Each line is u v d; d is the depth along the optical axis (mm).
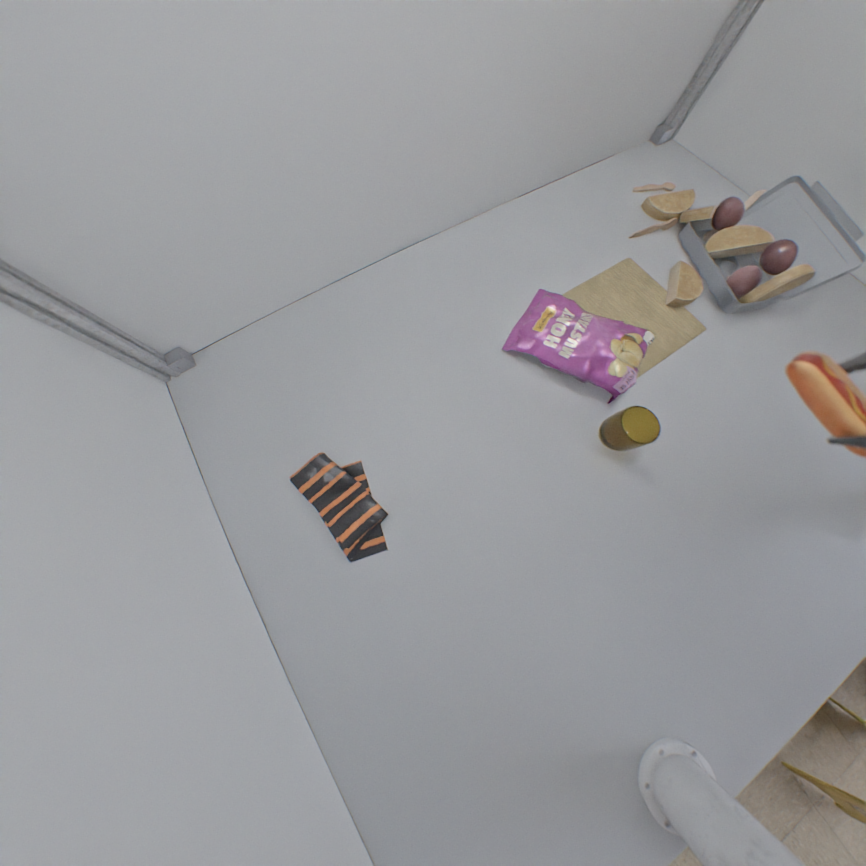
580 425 564
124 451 405
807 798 963
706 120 747
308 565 493
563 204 741
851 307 648
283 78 348
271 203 461
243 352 615
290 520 515
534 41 458
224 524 513
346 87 388
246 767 311
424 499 525
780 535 502
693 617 466
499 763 412
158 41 277
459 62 431
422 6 357
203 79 314
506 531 508
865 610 465
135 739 242
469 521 513
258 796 303
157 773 241
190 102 324
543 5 422
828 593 473
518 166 663
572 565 491
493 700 435
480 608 473
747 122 689
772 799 964
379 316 638
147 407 501
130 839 205
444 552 499
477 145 566
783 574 483
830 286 666
